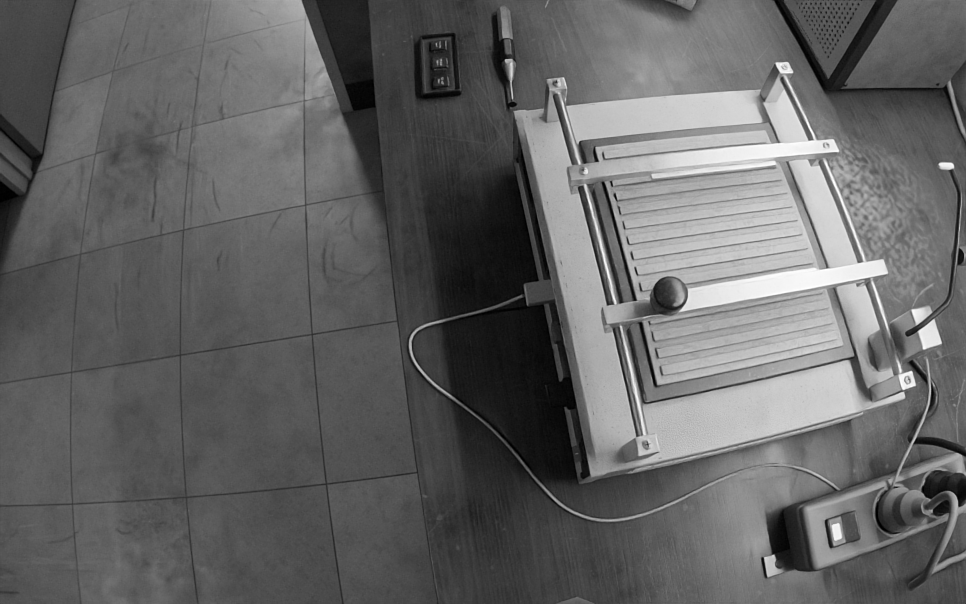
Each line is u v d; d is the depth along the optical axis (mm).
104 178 1511
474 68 611
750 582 436
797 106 447
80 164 1534
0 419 1278
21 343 1349
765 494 460
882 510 404
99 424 1274
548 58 613
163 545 1179
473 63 613
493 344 511
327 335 1337
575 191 430
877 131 580
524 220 549
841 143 574
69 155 1549
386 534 1190
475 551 454
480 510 465
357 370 1309
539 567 448
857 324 422
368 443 1255
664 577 442
